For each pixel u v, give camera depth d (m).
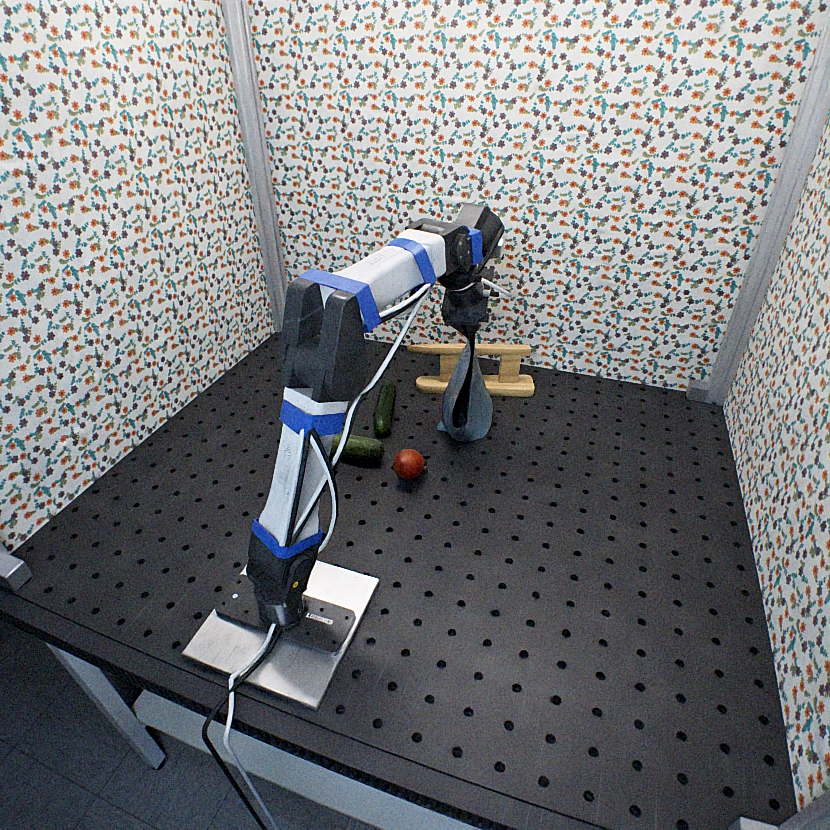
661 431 1.101
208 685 0.672
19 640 1.555
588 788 0.566
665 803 0.549
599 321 1.205
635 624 0.735
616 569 0.814
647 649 0.703
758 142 0.909
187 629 0.736
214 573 0.817
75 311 0.885
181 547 0.860
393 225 1.244
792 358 0.826
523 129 1.034
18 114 0.721
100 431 0.985
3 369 0.782
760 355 0.982
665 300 1.127
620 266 1.120
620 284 1.142
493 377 1.243
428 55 1.014
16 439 0.824
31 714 1.370
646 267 1.102
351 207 1.253
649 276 1.111
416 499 0.948
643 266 1.103
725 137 0.923
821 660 0.566
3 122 0.704
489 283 0.771
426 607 0.765
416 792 0.570
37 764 1.265
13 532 0.845
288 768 1.077
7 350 0.783
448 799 0.564
